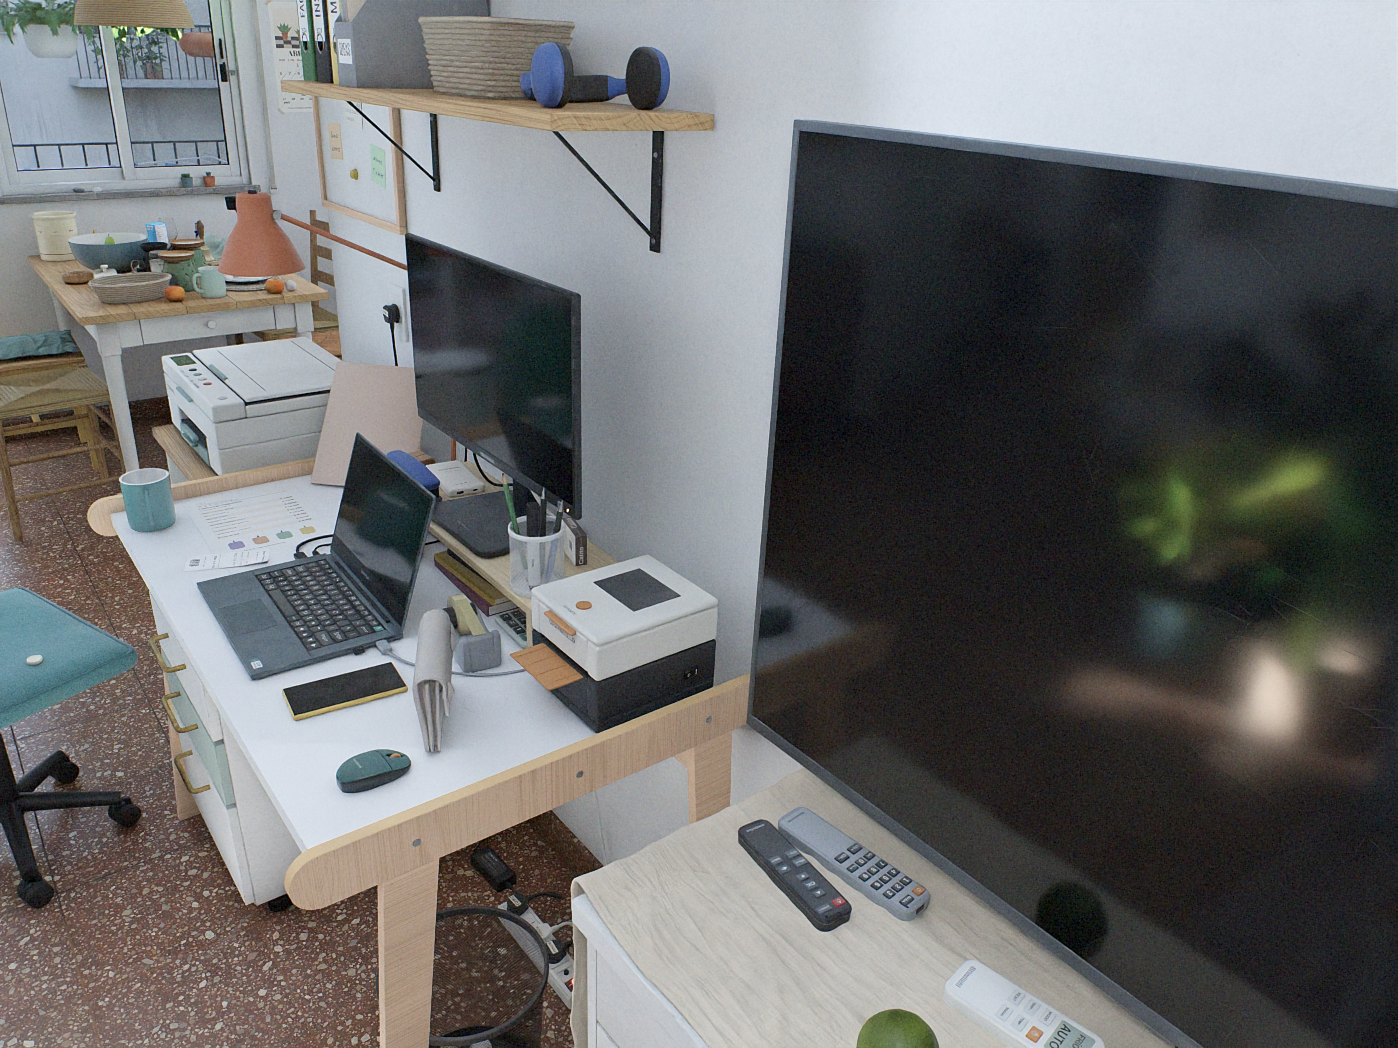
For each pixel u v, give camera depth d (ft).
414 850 3.848
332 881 3.662
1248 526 2.177
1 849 6.926
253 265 5.543
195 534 6.049
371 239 7.411
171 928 6.396
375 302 7.622
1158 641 2.409
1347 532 2.019
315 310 15.043
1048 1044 3.002
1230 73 2.609
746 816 3.918
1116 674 2.522
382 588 5.254
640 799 6.082
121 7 10.609
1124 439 2.362
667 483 5.095
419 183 6.566
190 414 7.130
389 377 7.014
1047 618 2.649
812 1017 3.125
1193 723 2.384
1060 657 2.644
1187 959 2.539
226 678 4.708
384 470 5.341
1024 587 2.685
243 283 11.965
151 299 11.166
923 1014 3.149
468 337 5.252
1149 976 2.642
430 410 5.865
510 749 4.335
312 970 6.166
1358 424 1.958
